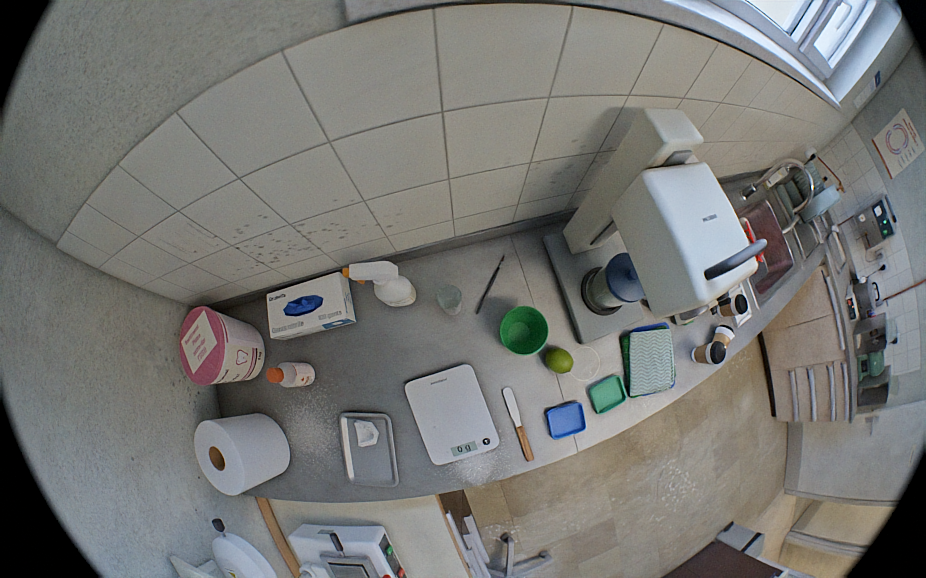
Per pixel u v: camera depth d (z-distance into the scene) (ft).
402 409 1.959
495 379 2.061
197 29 0.363
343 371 2.046
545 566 2.932
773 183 2.723
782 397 3.595
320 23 0.574
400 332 2.179
